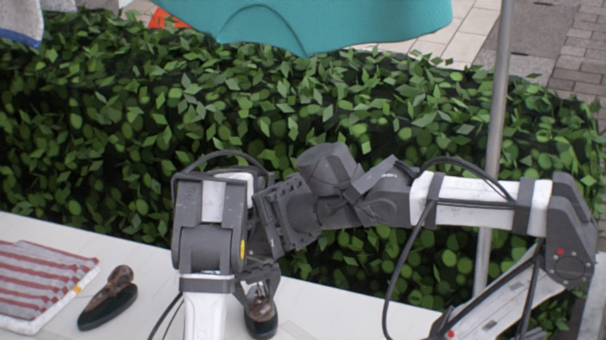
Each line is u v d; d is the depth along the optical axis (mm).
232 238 1309
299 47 1544
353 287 2103
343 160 1345
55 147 2191
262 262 1537
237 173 1504
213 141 2066
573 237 1266
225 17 1558
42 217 2357
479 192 1308
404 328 1726
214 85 2060
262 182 1569
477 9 4810
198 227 1327
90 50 2189
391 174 1361
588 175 1865
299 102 2006
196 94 2079
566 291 1976
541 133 1906
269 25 1541
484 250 1689
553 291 1335
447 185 1326
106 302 1768
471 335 1419
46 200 2313
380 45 4467
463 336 1422
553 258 1291
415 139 1900
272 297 1697
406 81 2105
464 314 1378
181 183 1342
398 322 1739
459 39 4514
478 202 1284
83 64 2186
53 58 2182
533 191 1292
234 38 1578
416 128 1919
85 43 2259
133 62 2173
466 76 2121
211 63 2151
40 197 2315
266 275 1666
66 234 1974
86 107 2132
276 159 2015
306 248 2106
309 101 1983
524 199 1276
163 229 2203
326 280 2129
